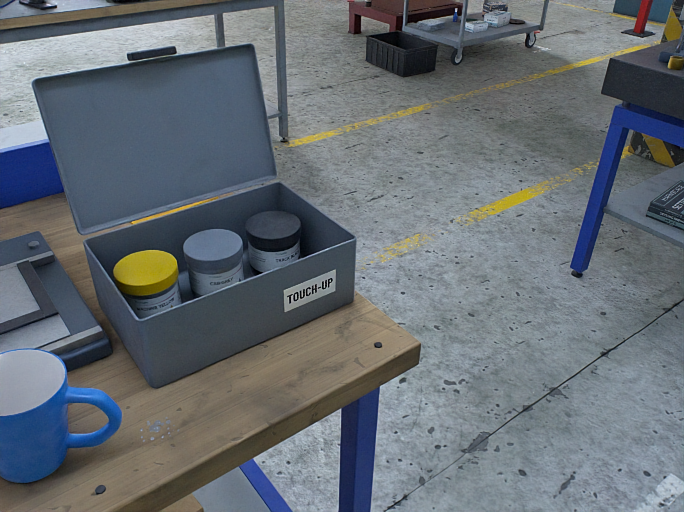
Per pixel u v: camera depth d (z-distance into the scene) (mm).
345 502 994
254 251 868
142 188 828
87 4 2578
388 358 766
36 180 1074
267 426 674
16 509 585
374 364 756
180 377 728
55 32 2511
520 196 2983
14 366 612
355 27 5477
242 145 897
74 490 603
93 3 2596
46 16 2437
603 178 2180
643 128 2002
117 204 814
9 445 562
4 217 1037
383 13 5100
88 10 2520
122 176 809
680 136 1915
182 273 902
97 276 773
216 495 1388
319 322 821
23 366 616
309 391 717
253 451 678
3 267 852
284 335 798
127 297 767
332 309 837
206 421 678
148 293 757
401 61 4451
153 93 807
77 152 770
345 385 729
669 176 2471
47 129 738
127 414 684
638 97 1931
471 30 4828
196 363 733
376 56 4671
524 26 5021
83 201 788
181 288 873
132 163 813
